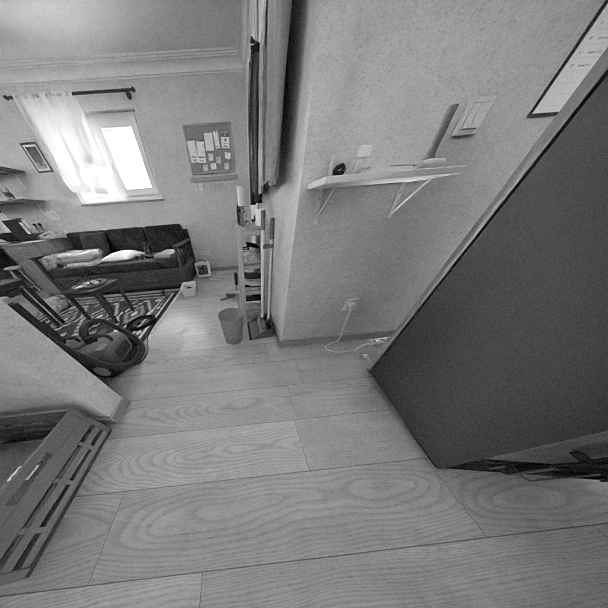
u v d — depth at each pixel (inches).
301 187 23.40
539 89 19.14
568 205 12.51
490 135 21.36
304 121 20.35
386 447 25.52
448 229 28.72
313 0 16.26
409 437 26.40
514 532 18.38
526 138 21.81
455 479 22.13
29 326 19.89
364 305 38.61
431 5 15.34
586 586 15.64
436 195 25.27
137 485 23.80
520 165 14.80
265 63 24.03
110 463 26.21
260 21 36.15
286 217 30.64
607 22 16.50
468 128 20.51
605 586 15.58
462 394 19.14
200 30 52.49
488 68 17.90
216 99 66.49
